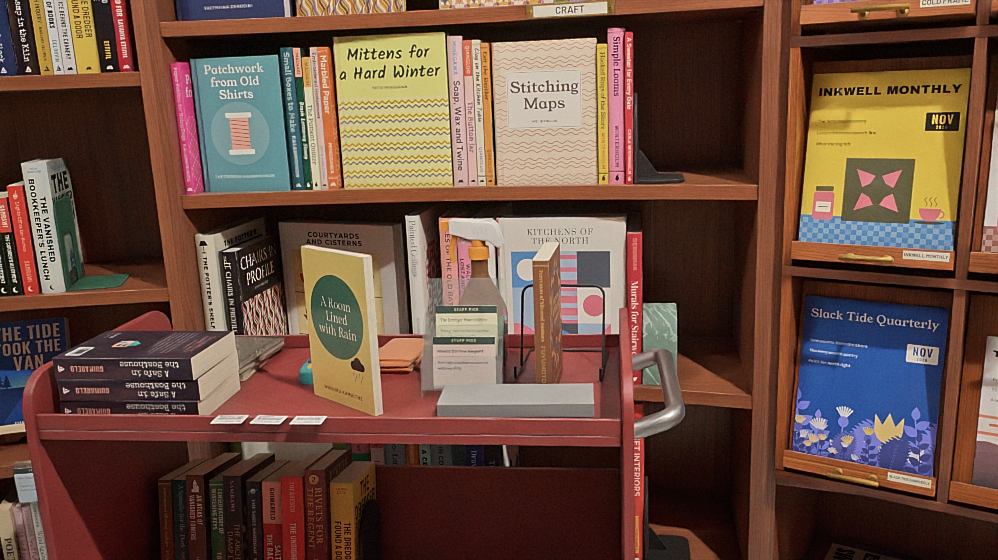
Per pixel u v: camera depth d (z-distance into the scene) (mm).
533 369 1302
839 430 1378
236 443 1682
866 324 1356
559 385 1142
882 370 1344
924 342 1312
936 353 1304
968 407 1286
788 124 1302
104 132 1794
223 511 1375
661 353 1304
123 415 1118
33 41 1469
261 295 1671
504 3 1419
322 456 1422
